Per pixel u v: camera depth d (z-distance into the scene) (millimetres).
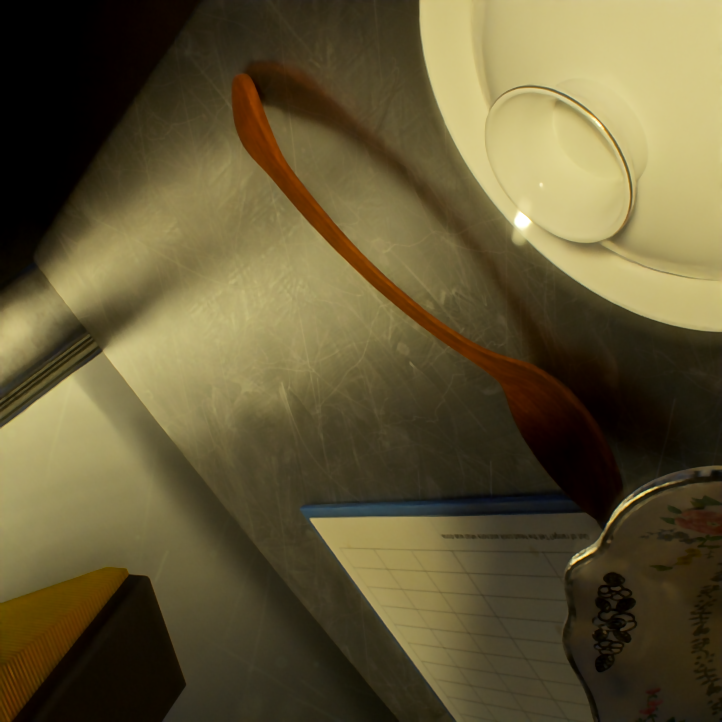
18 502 667
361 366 483
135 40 2226
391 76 364
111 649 83
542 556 462
